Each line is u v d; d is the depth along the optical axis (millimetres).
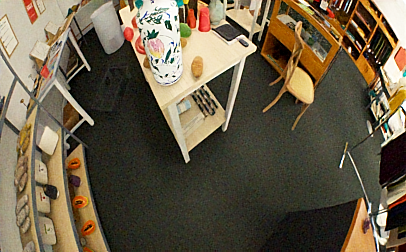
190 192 1234
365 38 1756
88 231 836
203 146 1416
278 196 1183
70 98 1065
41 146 653
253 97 1660
